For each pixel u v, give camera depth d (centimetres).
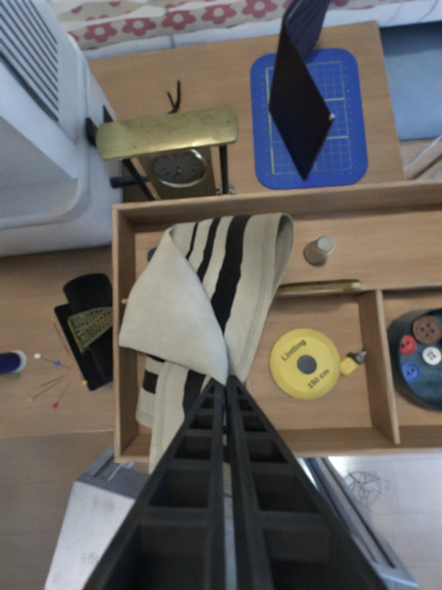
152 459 15.1
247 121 28.6
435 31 50.4
